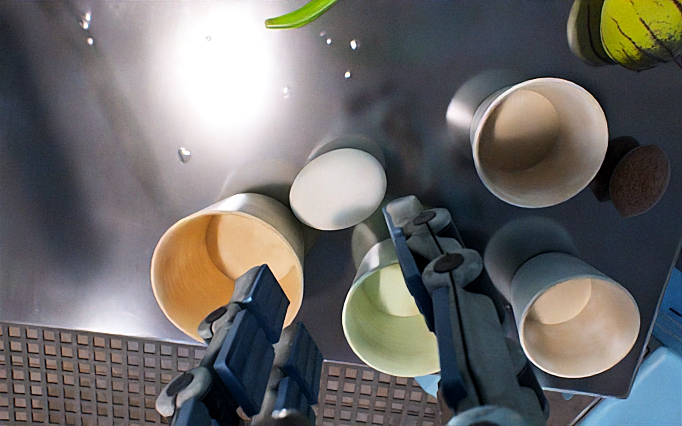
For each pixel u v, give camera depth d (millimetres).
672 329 773
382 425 1378
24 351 1363
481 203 295
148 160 298
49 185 306
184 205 305
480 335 98
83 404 1409
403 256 137
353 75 276
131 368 1363
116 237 314
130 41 277
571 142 263
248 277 180
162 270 262
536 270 283
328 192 254
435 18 265
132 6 271
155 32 275
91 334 1336
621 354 270
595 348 284
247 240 306
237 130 289
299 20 263
